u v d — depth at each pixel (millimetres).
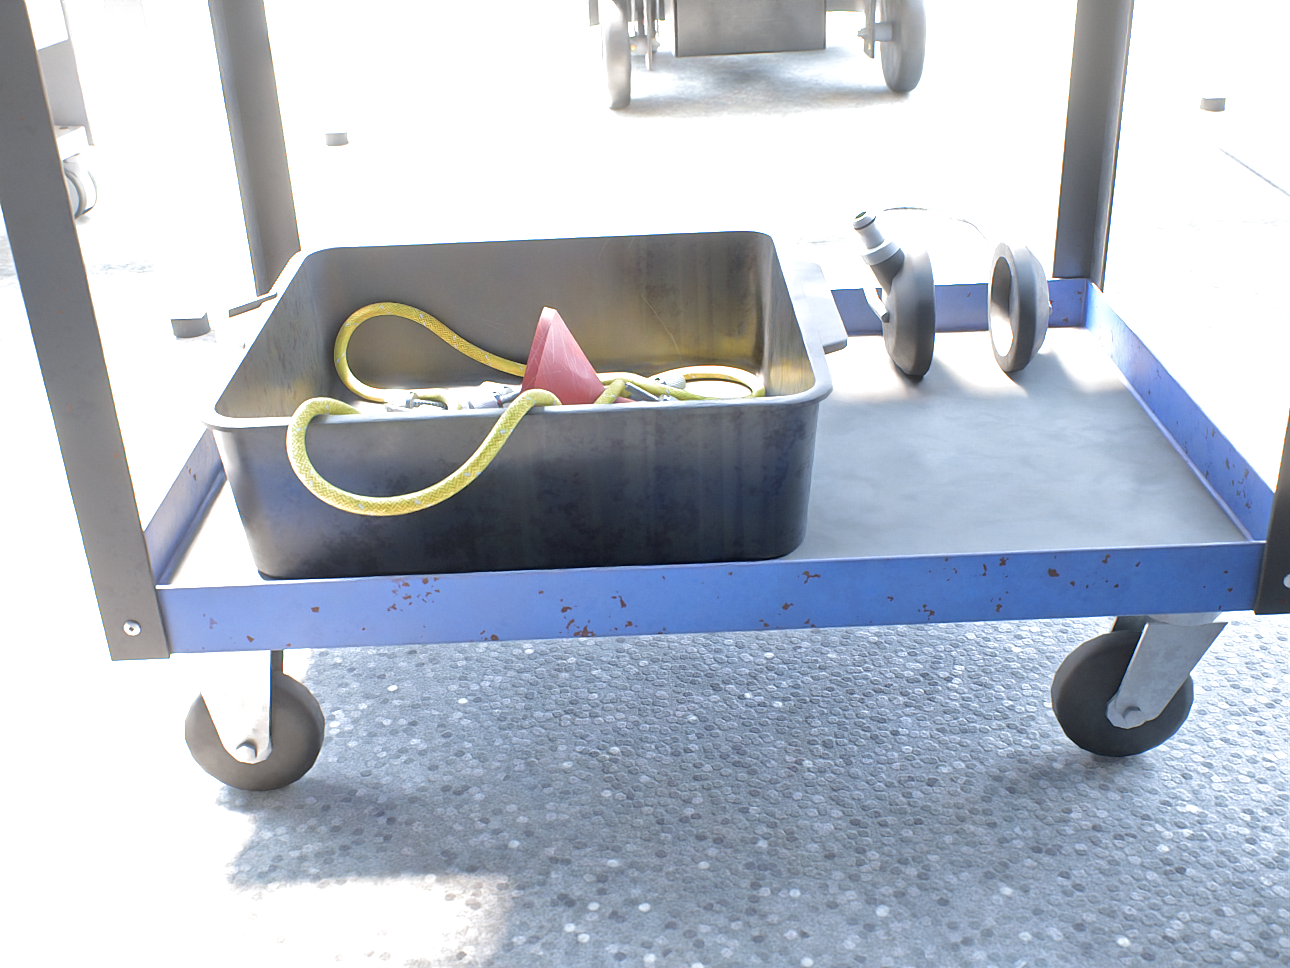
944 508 832
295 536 770
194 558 814
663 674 903
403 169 2019
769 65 2555
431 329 1004
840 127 2134
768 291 984
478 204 1850
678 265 996
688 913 719
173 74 2695
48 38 1729
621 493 759
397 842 774
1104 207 1023
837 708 865
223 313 1523
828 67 2520
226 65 973
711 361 1022
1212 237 1617
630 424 739
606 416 729
